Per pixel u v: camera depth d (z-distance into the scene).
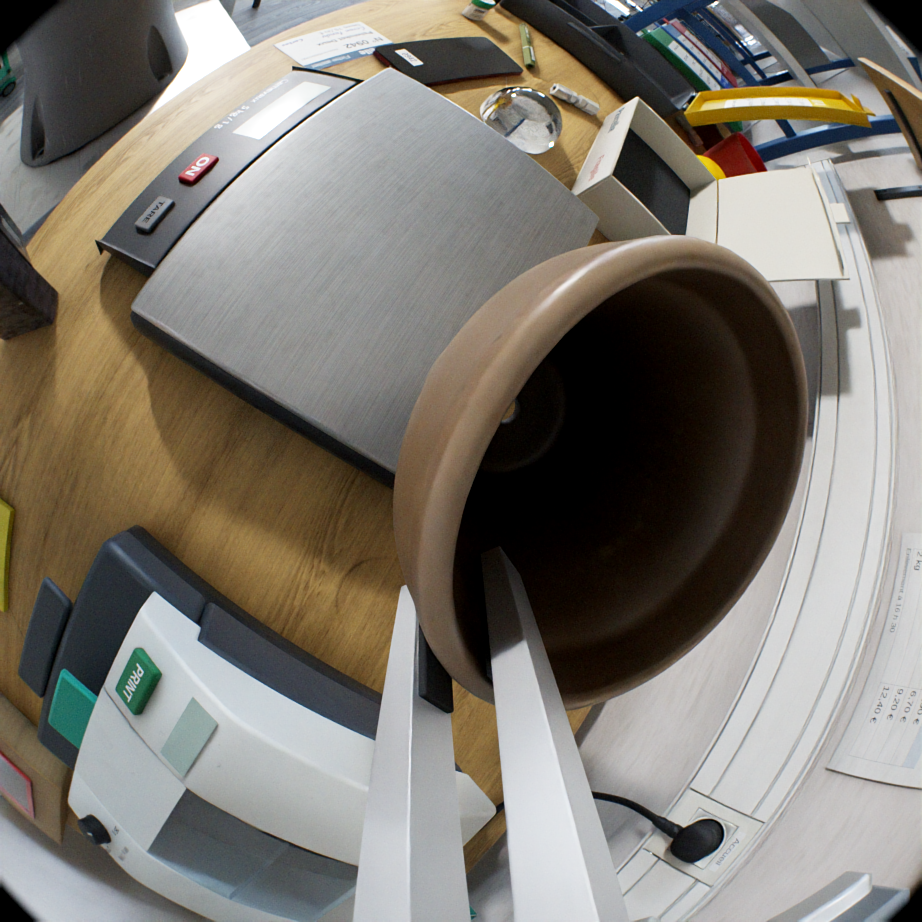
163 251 0.162
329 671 0.224
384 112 0.201
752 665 0.253
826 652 0.200
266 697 0.138
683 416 0.124
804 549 0.264
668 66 0.372
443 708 0.080
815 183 0.240
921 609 0.152
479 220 0.233
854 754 0.141
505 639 0.076
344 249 0.199
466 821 0.140
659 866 0.186
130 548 0.151
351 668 0.252
